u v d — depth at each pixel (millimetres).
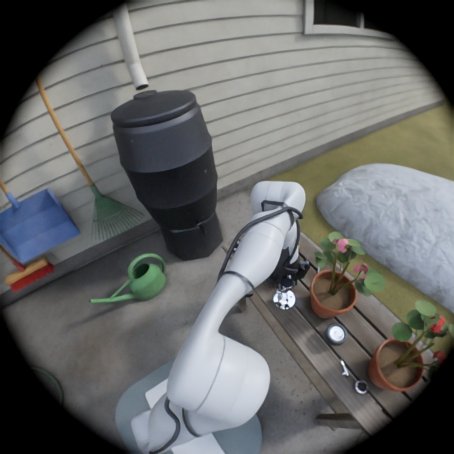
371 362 500
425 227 1248
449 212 1231
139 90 1116
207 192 1172
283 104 1688
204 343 230
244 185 1996
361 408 477
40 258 1290
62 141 1051
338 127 2229
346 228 1545
